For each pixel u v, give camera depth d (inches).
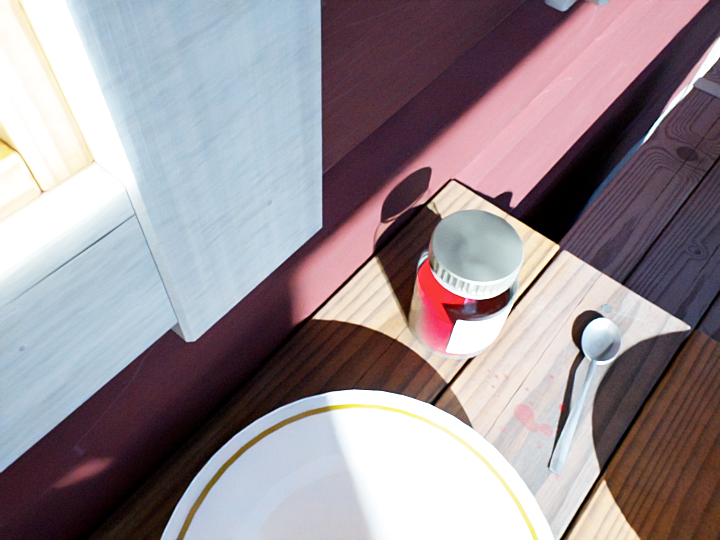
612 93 41.49
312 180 14.32
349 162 18.87
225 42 9.69
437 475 17.03
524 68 24.36
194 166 10.76
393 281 22.06
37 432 11.90
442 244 17.69
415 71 17.04
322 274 20.18
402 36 15.42
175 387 16.68
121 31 8.17
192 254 12.22
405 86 17.08
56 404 11.84
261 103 11.23
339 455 17.22
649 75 48.78
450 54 18.20
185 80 9.48
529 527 16.25
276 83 11.25
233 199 12.25
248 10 9.70
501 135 29.09
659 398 20.24
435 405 19.74
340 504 16.71
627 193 41.82
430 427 17.50
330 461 17.16
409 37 15.73
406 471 17.15
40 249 9.35
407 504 16.79
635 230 40.22
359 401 17.74
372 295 21.71
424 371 20.30
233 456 16.79
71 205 9.60
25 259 9.25
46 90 8.69
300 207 14.60
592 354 20.81
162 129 9.68
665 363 20.92
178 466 18.40
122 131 9.09
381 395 17.82
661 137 44.65
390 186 20.47
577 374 20.52
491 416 19.62
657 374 20.68
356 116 15.86
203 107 10.11
